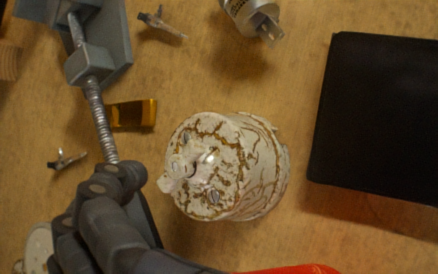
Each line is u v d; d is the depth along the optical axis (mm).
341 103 289
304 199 312
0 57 496
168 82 385
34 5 471
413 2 283
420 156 260
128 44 410
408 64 268
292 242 314
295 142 319
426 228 267
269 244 323
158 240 355
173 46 385
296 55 324
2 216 521
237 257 336
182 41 380
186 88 374
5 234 515
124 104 404
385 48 276
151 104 385
